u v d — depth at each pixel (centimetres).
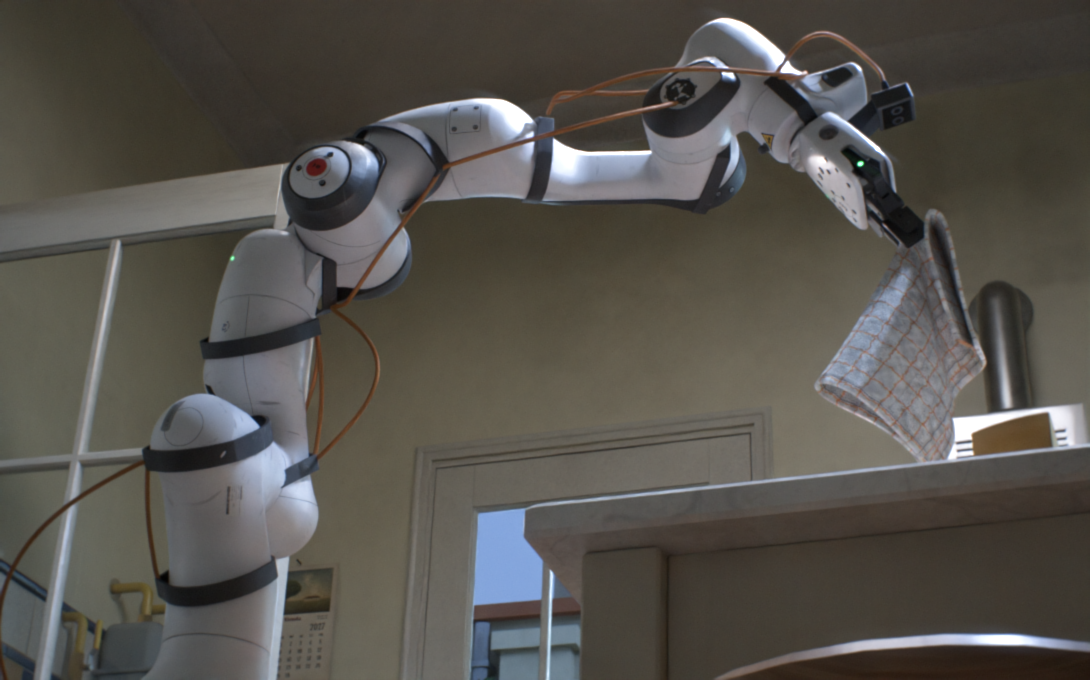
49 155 418.1
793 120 183.3
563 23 479.2
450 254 506.9
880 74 186.3
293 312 185.5
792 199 478.9
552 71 497.9
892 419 162.1
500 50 490.4
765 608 134.7
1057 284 440.1
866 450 434.5
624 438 457.4
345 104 514.6
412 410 484.0
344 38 487.8
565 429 465.4
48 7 425.0
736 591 136.2
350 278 193.6
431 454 473.5
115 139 450.2
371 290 196.2
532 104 509.7
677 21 476.6
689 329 468.6
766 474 438.1
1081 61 469.9
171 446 168.9
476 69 498.3
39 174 412.8
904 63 483.9
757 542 137.0
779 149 185.7
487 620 915.2
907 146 475.5
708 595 136.8
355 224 186.2
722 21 191.7
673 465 450.0
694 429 451.9
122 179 451.3
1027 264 445.8
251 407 183.5
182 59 488.3
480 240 506.0
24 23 413.5
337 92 509.7
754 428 446.7
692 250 481.0
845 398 166.6
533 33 483.4
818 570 134.9
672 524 134.5
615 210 496.0
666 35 482.0
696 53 190.3
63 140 425.2
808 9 469.8
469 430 474.9
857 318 454.0
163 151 474.9
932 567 132.0
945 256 174.1
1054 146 460.6
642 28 479.8
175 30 481.3
